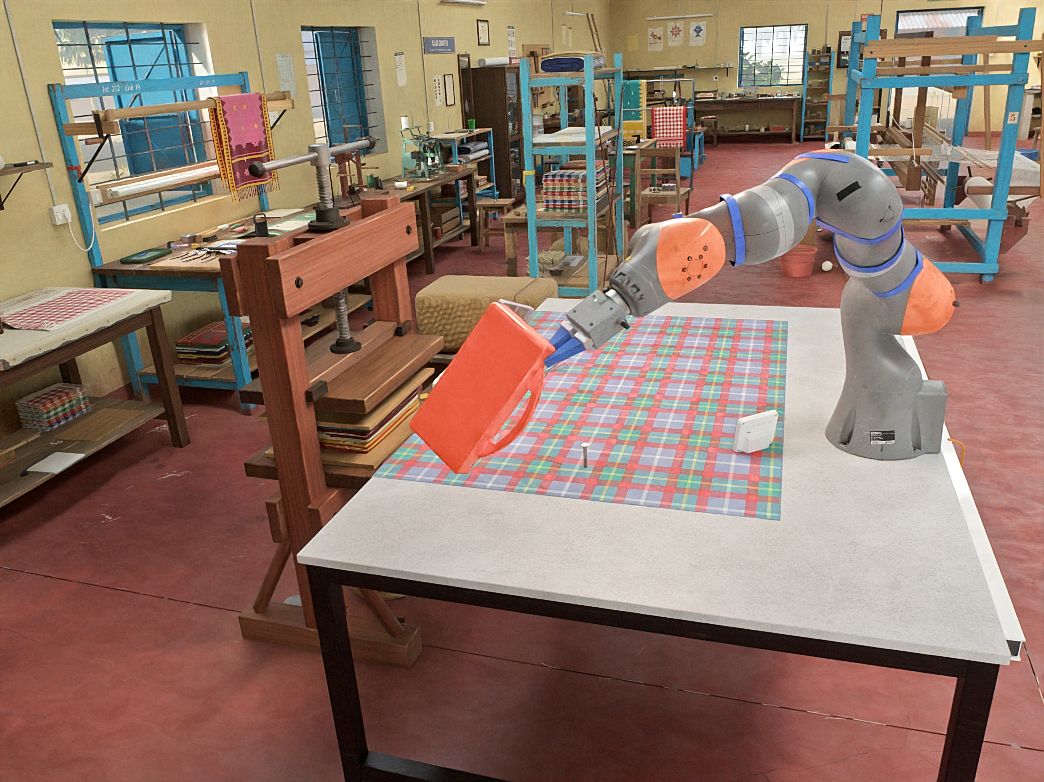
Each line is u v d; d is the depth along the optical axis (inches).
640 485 73.61
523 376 55.87
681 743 85.66
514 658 99.27
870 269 66.40
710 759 83.50
